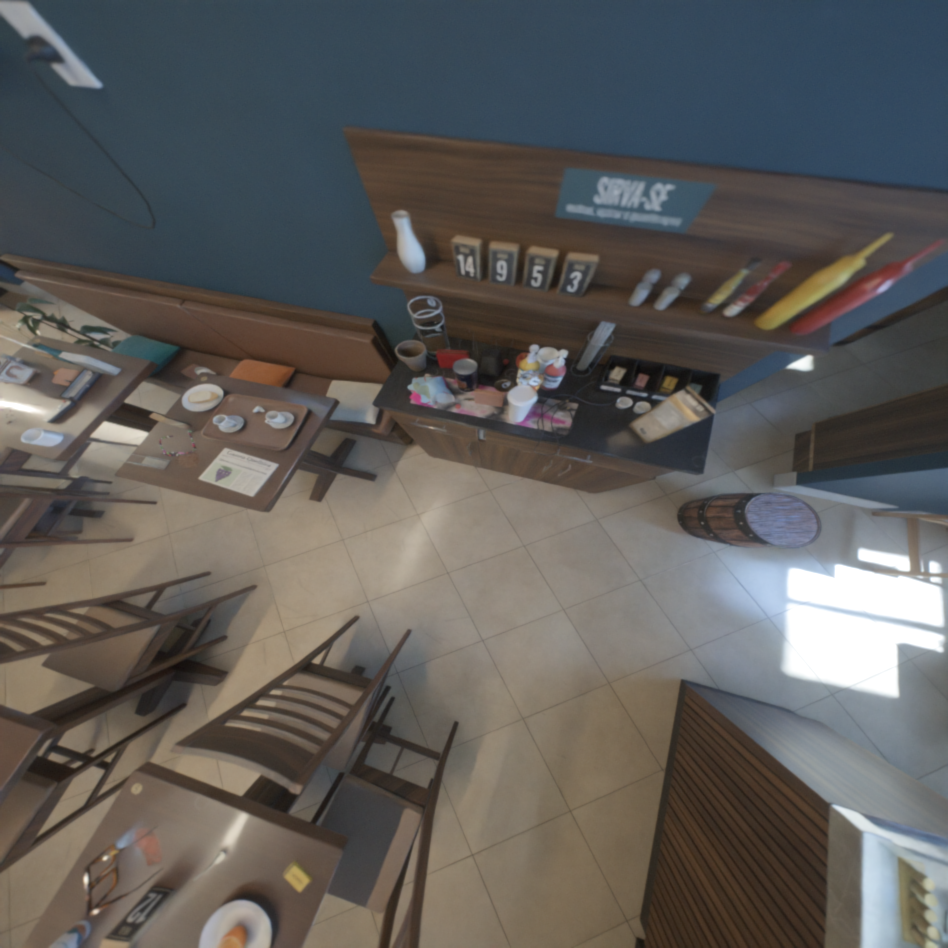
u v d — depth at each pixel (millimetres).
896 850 683
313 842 691
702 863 977
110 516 1733
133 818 714
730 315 579
